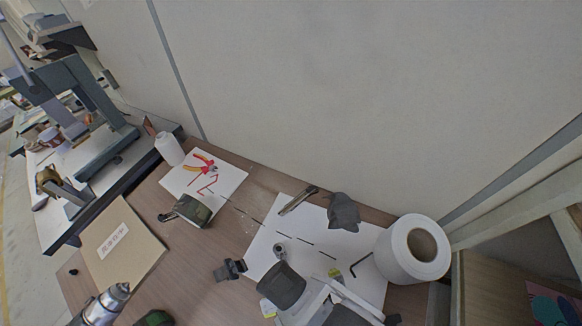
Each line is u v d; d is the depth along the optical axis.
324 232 0.451
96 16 0.443
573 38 0.096
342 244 0.426
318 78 0.306
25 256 0.916
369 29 0.208
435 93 0.221
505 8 0.115
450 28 0.157
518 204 0.225
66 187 0.422
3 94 3.034
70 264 0.356
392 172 0.374
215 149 0.672
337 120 0.353
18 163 1.790
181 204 0.399
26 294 0.740
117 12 0.386
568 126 0.137
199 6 0.285
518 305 0.256
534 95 0.145
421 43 0.187
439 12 0.152
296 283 0.199
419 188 0.363
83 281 0.331
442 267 0.275
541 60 0.122
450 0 0.138
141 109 0.873
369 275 0.368
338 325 0.129
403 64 0.219
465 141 0.239
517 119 0.173
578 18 0.086
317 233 0.450
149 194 0.536
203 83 0.459
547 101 0.140
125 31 0.437
